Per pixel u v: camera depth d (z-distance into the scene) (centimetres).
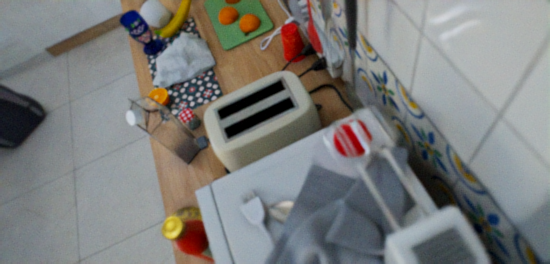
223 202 59.1
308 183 57.0
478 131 42.7
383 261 45.3
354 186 53.7
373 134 59.0
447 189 60.8
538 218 39.1
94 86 247.2
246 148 74.1
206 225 57.9
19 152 231.8
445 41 40.6
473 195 51.9
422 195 52.4
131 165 206.2
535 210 38.9
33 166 223.0
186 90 109.9
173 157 98.7
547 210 36.9
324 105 96.0
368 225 48.2
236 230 56.2
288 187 57.8
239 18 120.0
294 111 74.4
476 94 39.5
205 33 121.3
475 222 55.8
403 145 73.5
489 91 37.0
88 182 207.1
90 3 249.7
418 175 73.2
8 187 219.0
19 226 202.6
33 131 238.5
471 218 56.6
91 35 271.2
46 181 214.6
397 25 50.5
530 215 40.3
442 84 45.9
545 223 38.3
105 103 236.4
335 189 55.5
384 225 47.7
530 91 31.3
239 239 55.3
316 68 93.9
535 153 34.5
